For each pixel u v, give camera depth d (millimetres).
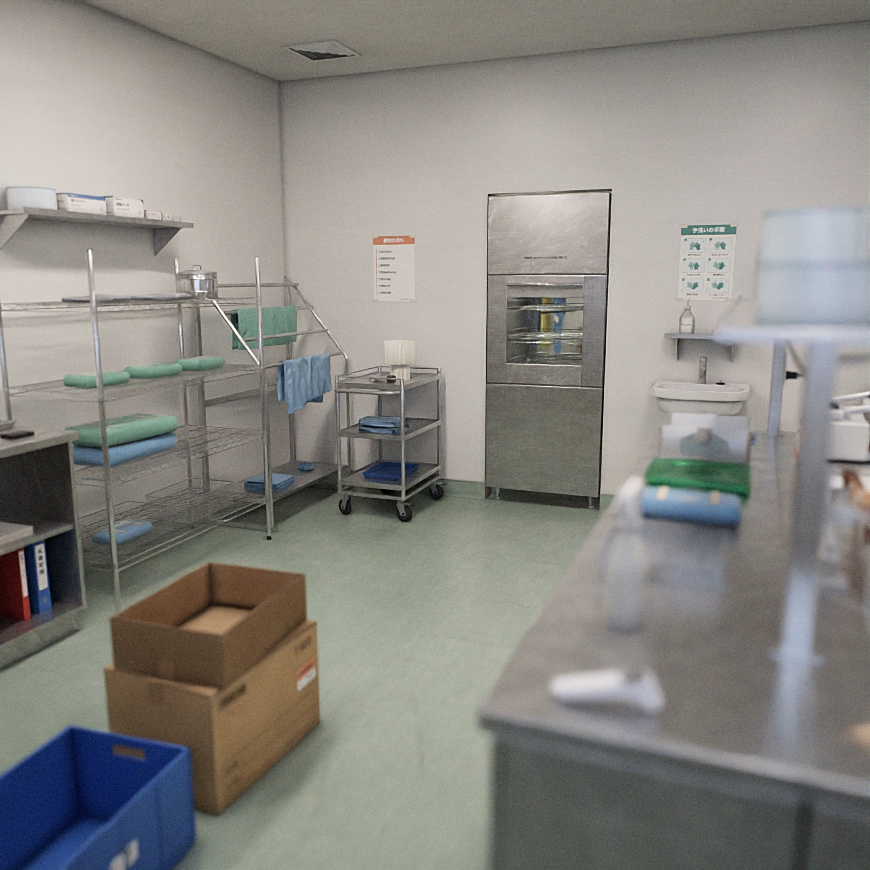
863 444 2572
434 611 3550
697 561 1691
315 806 2240
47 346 3747
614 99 4623
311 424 5746
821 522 1230
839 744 1033
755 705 1128
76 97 3806
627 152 4649
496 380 5158
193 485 4814
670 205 4615
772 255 1528
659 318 4748
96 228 3975
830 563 1561
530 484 5199
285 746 2477
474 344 5194
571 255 4845
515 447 5192
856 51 4156
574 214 4796
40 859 2027
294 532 4662
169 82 4388
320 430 5728
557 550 4342
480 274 5097
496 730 1113
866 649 1297
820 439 1209
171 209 4471
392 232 5262
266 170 5299
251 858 2040
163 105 4357
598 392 4933
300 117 5355
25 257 3601
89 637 3301
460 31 4272
